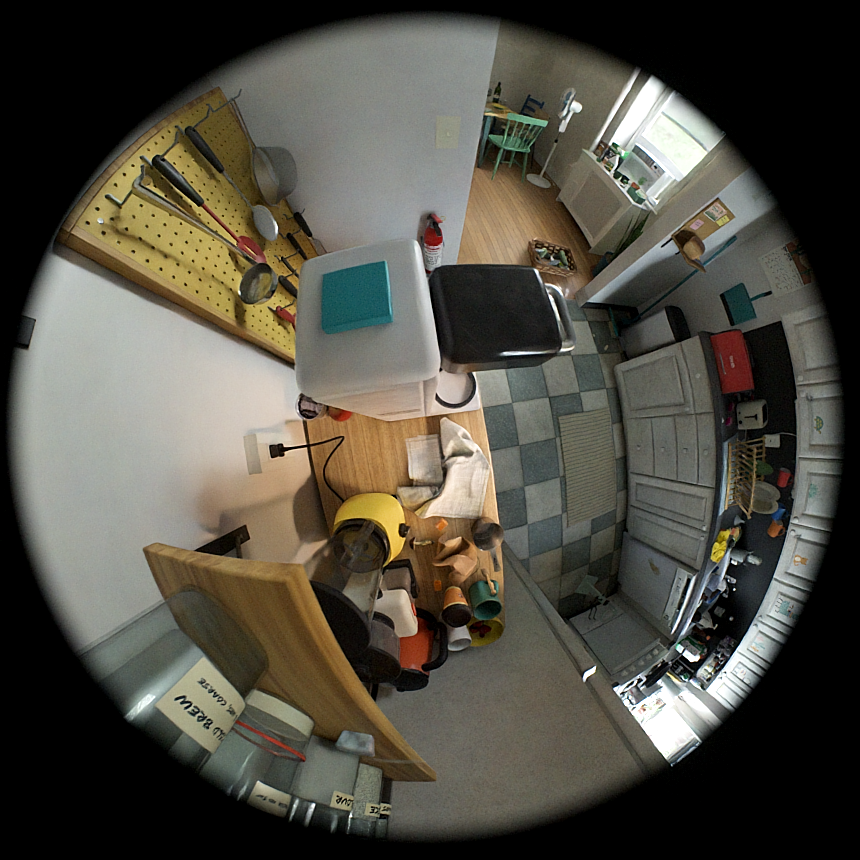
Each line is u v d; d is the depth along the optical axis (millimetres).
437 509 556
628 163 634
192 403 227
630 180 725
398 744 103
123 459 109
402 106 202
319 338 143
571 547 1457
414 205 584
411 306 143
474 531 511
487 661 477
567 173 1293
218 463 268
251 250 301
